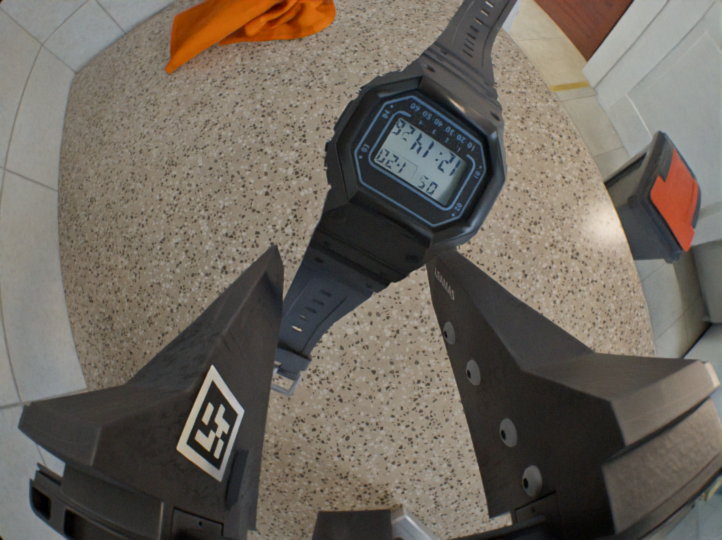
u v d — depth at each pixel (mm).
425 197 73
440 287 85
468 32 92
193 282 251
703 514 675
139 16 299
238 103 267
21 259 199
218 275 251
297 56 270
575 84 1195
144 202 262
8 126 172
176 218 258
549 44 1229
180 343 61
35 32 170
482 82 78
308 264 91
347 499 227
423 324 240
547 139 250
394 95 65
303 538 223
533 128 252
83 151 277
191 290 251
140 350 248
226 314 69
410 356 238
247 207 255
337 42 270
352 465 230
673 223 621
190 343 61
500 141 70
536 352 51
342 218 74
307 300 104
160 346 247
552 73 1208
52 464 149
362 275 88
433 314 240
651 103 846
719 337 839
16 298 182
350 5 276
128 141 272
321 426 235
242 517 60
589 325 232
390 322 241
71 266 261
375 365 238
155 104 275
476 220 74
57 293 249
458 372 81
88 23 242
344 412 236
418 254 76
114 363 248
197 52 269
